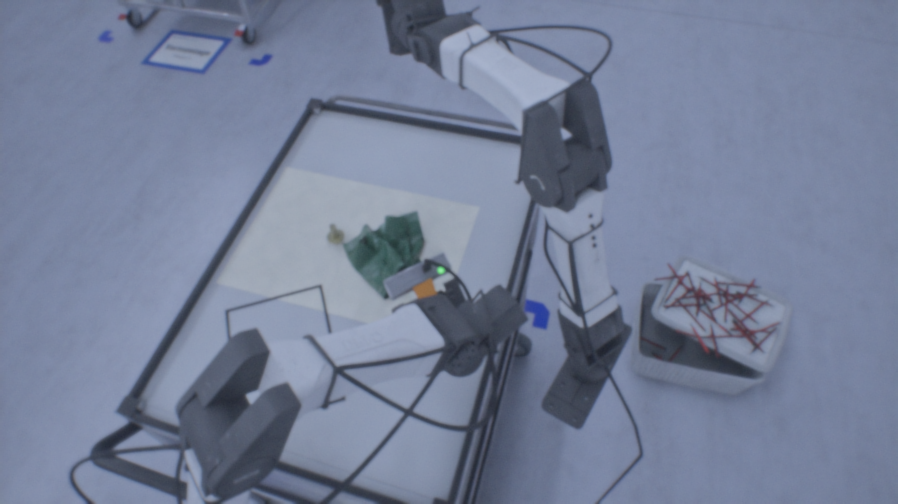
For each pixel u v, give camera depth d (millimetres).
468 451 828
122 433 883
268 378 512
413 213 1088
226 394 505
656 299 1812
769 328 1735
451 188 1141
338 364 523
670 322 1754
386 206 1124
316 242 1082
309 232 1097
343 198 1142
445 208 1112
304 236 1092
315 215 1121
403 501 810
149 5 2967
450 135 1228
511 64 677
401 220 1056
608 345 845
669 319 1758
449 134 1229
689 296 1788
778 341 1697
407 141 1224
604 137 654
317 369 507
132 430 901
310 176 1181
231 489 498
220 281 1044
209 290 1034
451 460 839
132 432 901
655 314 1775
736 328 1742
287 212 1129
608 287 768
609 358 843
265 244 1087
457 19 756
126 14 3014
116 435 873
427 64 771
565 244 725
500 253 1045
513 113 672
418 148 1210
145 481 796
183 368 948
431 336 597
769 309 1772
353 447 858
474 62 698
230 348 497
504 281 1010
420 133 1237
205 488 496
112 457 819
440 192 1137
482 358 697
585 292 750
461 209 1109
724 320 1738
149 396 922
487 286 1006
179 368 948
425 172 1170
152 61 2938
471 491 1134
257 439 463
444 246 1061
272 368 503
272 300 1014
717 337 1699
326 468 842
